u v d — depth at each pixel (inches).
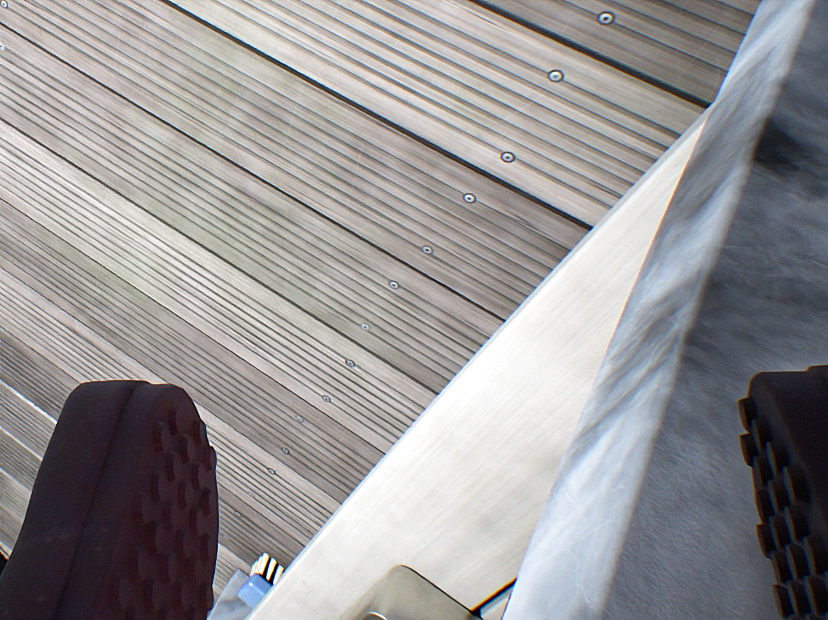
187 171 44.02
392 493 32.30
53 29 43.80
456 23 32.78
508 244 36.50
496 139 34.36
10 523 79.34
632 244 22.43
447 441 29.42
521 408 27.03
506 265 37.08
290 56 37.23
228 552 61.45
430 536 32.44
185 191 44.85
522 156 34.19
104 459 3.57
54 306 57.19
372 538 34.34
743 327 10.95
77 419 3.78
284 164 40.42
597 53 30.92
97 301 54.17
